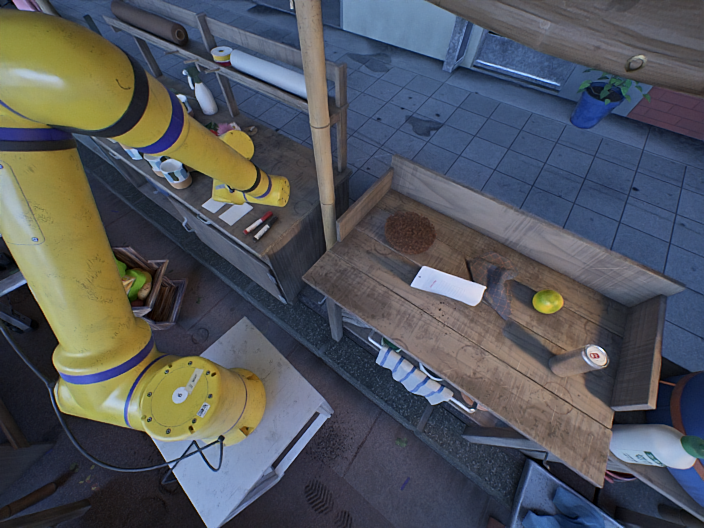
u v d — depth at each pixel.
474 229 1.051
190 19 1.198
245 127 1.430
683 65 0.375
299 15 0.532
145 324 0.612
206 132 0.521
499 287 0.883
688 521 1.026
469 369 0.783
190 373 0.567
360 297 0.899
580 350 0.684
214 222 1.087
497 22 0.454
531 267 0.969
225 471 0.706
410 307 0.882
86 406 0.551
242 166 0.658
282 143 1.362
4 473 1.205
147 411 0.530
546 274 0.954
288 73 0.987
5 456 1.169
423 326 0.849
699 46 0.358
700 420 0.690
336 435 1.380
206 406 0.535
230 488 0.688
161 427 0.516
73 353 0.508
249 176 0.702
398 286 0.922
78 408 0.560
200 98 1.411
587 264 0.873
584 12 0.391
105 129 0.354
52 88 0.299
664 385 0.833
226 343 0.880
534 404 0.737
